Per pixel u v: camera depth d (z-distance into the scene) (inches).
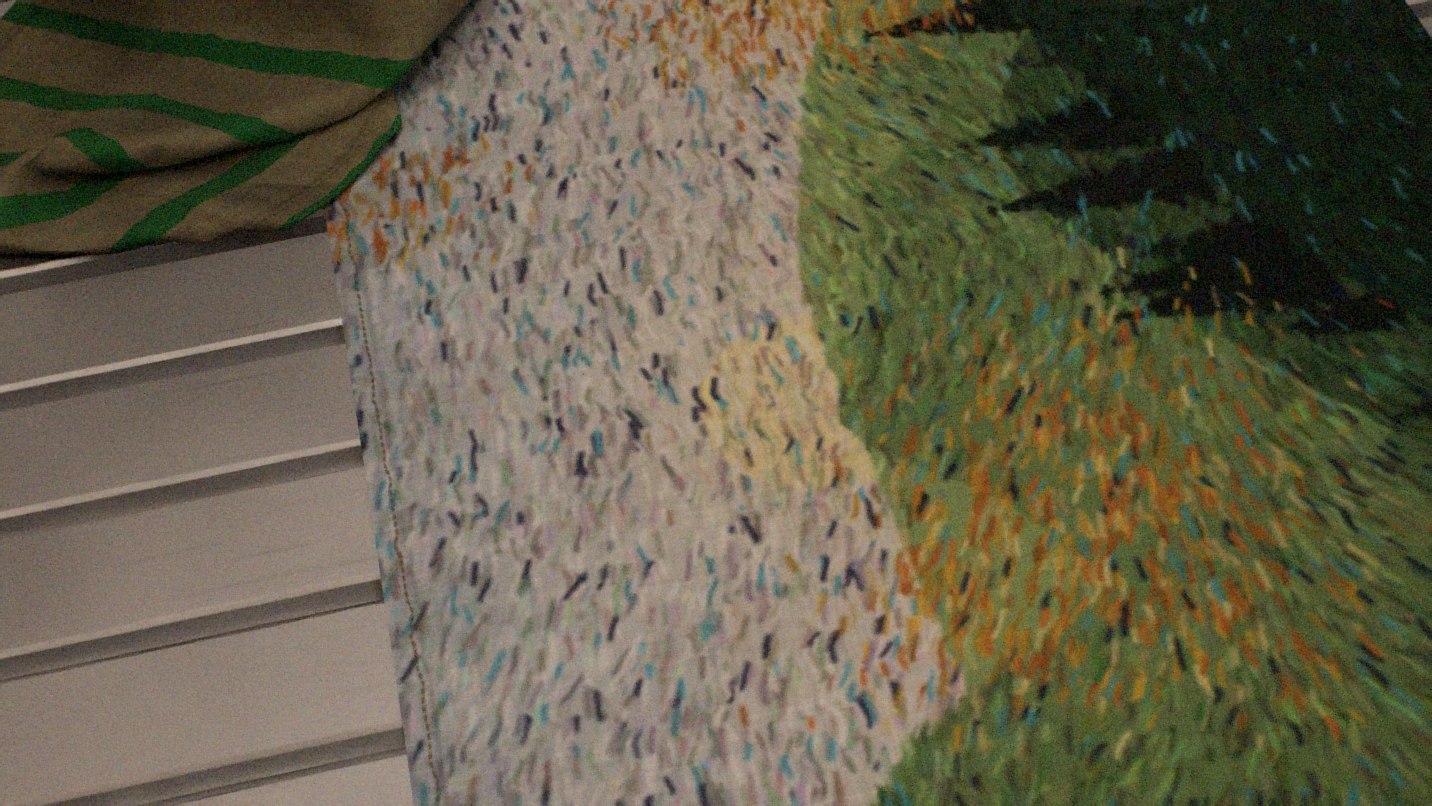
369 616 24.10
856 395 25.73
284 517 25.07
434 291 27.24
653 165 28.50
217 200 28.11
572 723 23.00
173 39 30.56
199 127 28.65
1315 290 26.40
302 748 23.10
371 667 23.65
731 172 28.33
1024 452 25.03
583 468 25.25
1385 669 22.86
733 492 24.89
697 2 30.61
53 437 26.07
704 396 25.86
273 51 29.83
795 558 24.24
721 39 30.06
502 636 23.78
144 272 27.80
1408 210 27.18
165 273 27.77
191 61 30.13
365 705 23.34
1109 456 24.92
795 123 28.87
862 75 29.41
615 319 26.75
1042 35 29.73
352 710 23.31
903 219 27.59
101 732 23.31
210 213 27.94
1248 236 27.05
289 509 25.15
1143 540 24.12
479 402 26.00
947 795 22.19
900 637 23.47
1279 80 28.87
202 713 23.39
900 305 26.63
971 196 27.78
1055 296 26.58
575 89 29.56
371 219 28.14
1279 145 28.07
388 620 24.00
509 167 28.63
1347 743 22.31
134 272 27.81
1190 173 27.83
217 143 28.51
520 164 28.65
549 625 23.84
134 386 26.53
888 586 23.92
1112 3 30.08
